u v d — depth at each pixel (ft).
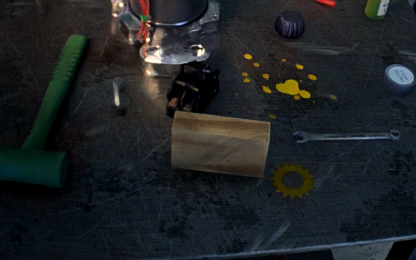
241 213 2.745
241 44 3.674
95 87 3.162
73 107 3.021
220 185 2.844
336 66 3.685
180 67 3.276
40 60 3.228
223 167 2.863
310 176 2.986
